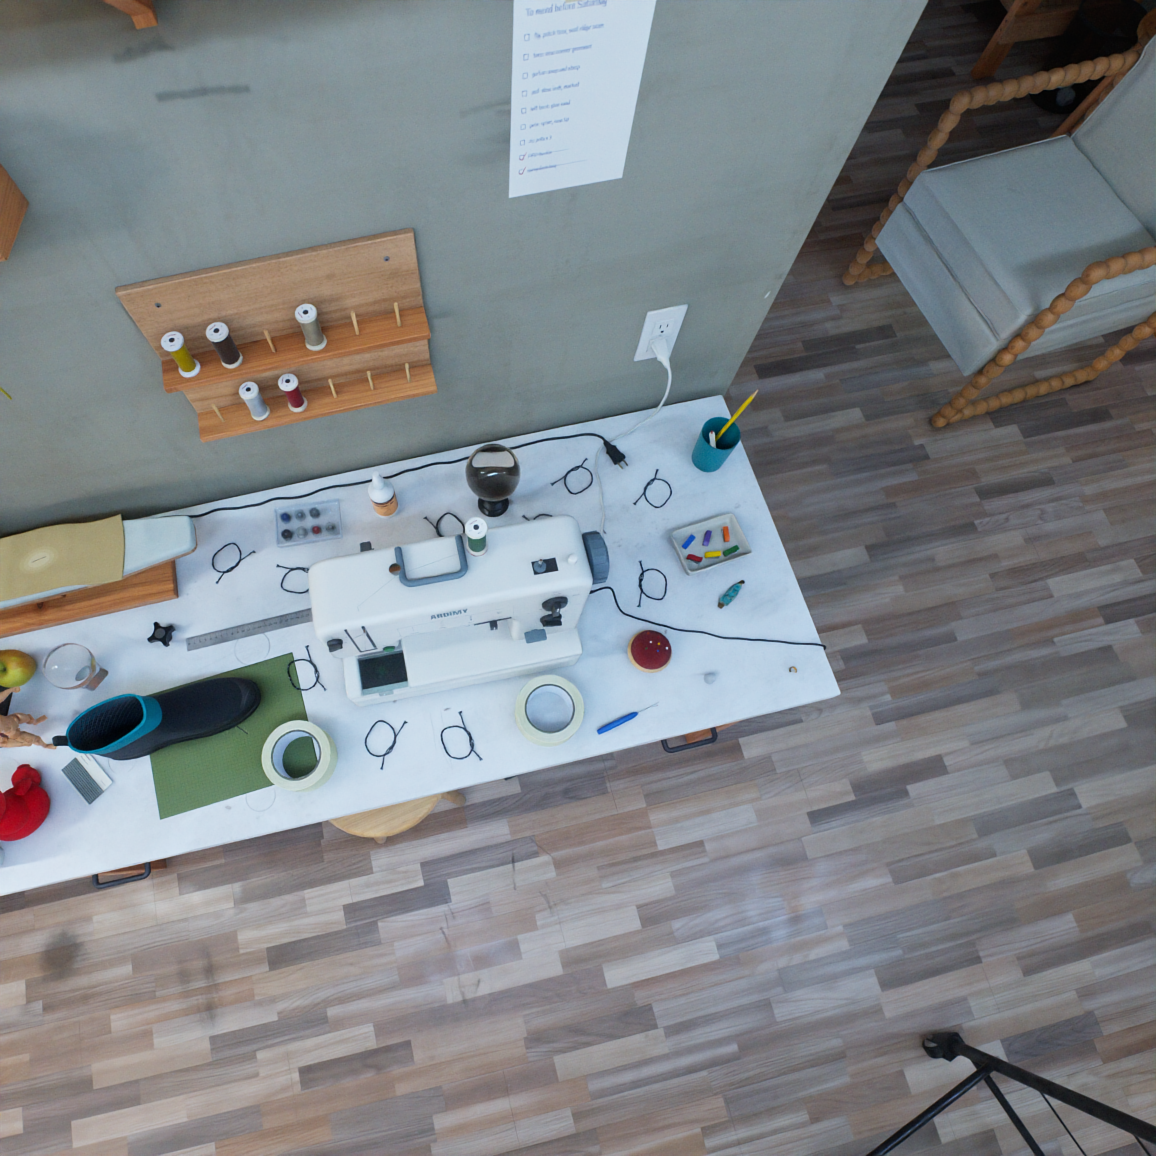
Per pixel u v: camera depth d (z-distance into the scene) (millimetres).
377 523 1240
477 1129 1595
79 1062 1642
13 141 623
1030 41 2703
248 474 1227
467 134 725
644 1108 1605
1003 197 1830
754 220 932
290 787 1052
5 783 1107
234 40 591
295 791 1077
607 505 1247
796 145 830
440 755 1115
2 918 1742
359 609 871
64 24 549
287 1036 1658
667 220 899
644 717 1131
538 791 1829
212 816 1089
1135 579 1995
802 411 2175
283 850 1789
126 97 612
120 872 1561
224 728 1117
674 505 1246
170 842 1077
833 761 1845
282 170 714
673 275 1000
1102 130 1852
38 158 642
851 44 722
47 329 830
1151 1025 1642
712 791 1825
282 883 1765
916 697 1895
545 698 1142
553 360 1125
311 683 1153
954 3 2775
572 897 1749
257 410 996
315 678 1155
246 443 1141
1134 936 1703
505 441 1289
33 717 1139
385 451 1263
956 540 2037
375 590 879
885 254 2082
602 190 832
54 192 676
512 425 1279
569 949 1712
